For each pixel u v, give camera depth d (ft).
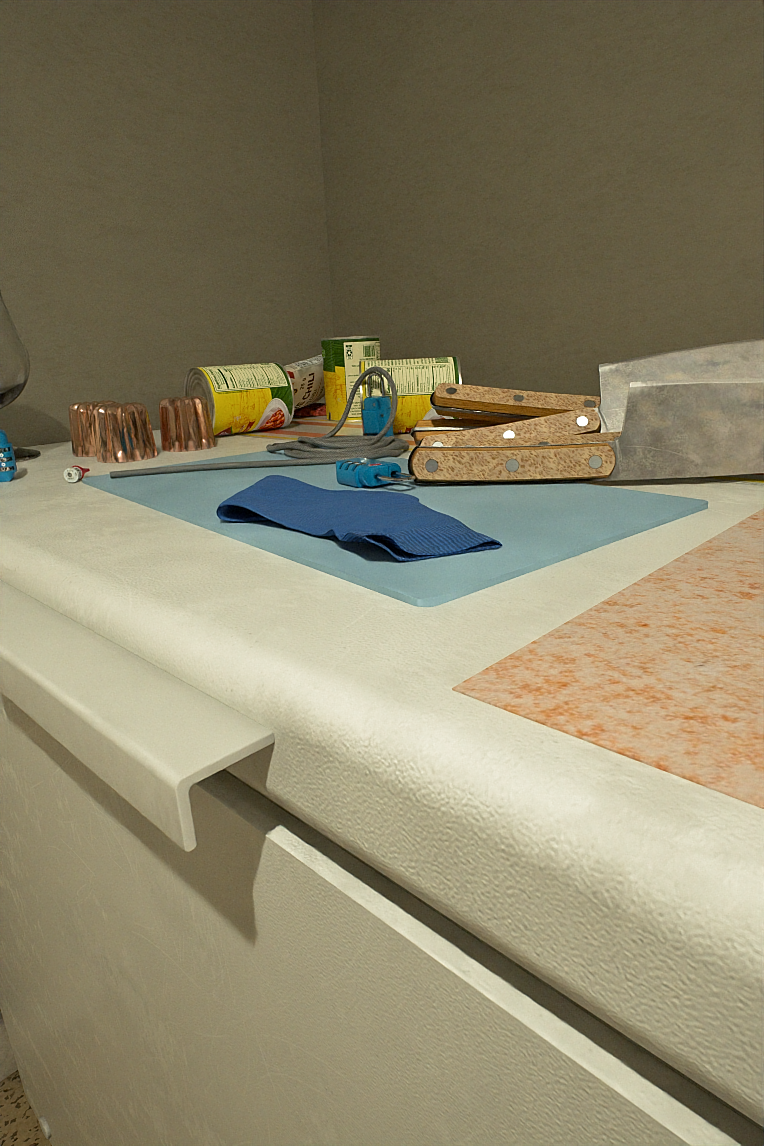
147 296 3.077
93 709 0.758
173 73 2.977
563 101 2.675
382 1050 0.750
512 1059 0.598
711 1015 0.421
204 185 3.168
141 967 1.303
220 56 3.110
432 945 0.649
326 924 0.765
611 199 2.644
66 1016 1.932
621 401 1.602
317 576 0.971
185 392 2.616
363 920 0.709
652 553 1.000
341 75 3.373
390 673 0.676
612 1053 0.544
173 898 1.085
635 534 1.097
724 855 0.429
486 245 3.063
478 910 0.548
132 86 2.869
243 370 2.551
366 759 0.607
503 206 2.959
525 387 3.108
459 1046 0.648
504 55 2.789
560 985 0.513
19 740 1.507
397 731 0.595
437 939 0.656
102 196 2.866
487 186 2.987
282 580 0.961
